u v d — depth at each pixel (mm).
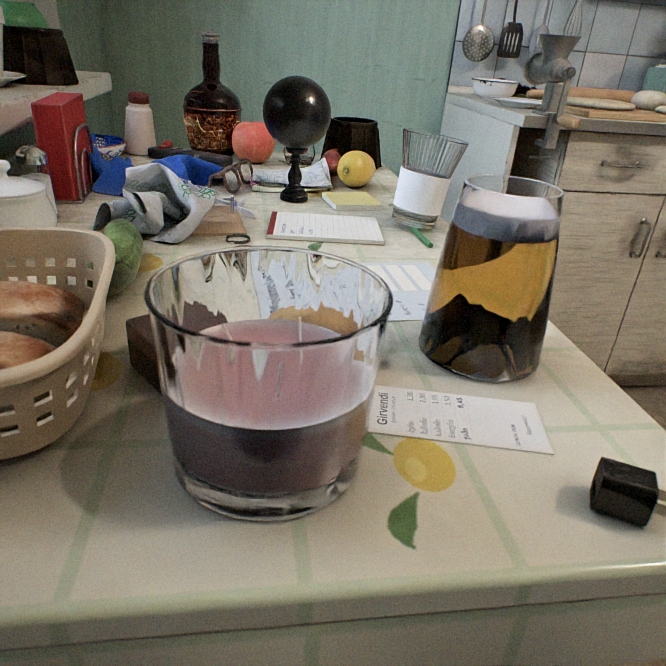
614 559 284
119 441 337
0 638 237
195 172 892
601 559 283
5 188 548
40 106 704
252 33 1696
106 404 369
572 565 279
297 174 842
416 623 272
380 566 270
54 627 238
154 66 1700
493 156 1502
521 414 391
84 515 285
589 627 293
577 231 1528
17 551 263
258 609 251
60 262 463
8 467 311
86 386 350
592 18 1802
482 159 1573
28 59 946
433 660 289
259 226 735
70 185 754
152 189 676
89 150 867
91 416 356
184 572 259
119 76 1699
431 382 422
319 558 271
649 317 1701
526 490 324
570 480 335
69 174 748
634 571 281
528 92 1633
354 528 290
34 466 313
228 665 263
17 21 1023
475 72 1830
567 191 1476
